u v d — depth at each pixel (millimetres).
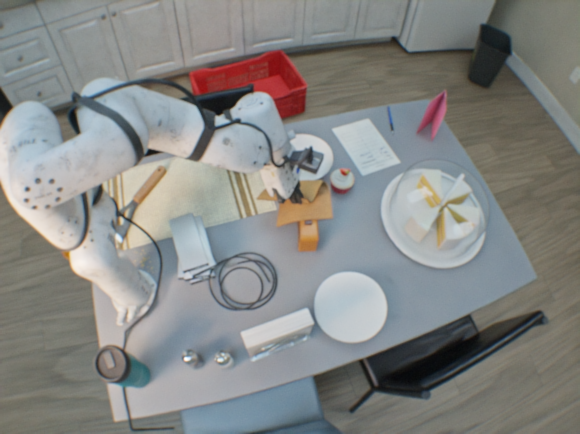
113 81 455
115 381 640
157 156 1134
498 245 1017
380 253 995
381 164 1146
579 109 2164
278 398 1035
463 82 2531
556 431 1343
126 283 763
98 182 440
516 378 1484
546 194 2044
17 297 1588
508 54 2241
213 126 552
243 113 671
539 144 2265
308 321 770
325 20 2311
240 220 1031
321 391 1475
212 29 2122
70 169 394
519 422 1373
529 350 1553
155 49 2100
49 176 381
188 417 989
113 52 1996
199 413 998
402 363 1095
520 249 1012
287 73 2278
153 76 2372
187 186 1078
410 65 2582
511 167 2135
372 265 977
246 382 816
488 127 2302
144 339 852
